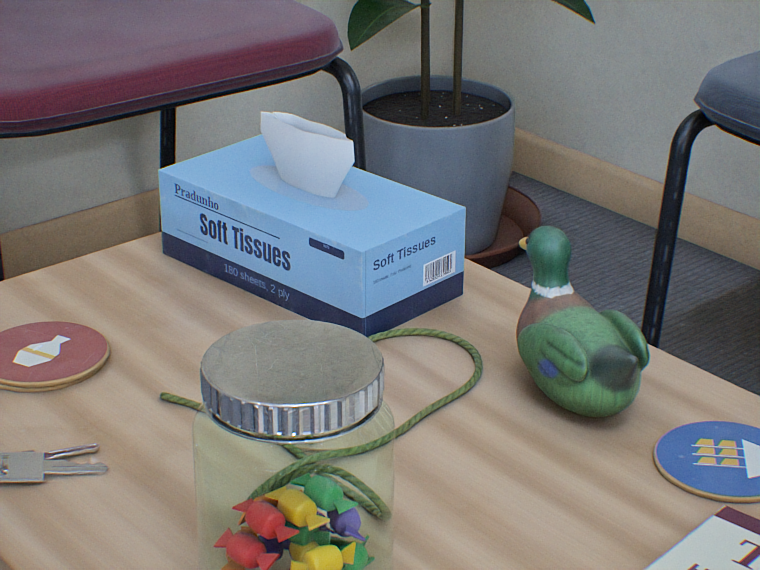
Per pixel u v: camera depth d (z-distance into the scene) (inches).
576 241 96.36
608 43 97.58
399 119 92.05
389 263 47.37
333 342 34.88
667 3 93.24
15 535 38.76
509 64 104.65
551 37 101.09
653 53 95.09
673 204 68.35
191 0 74.03
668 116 95.57
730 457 41.70
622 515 39.62
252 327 35.49
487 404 44.43
